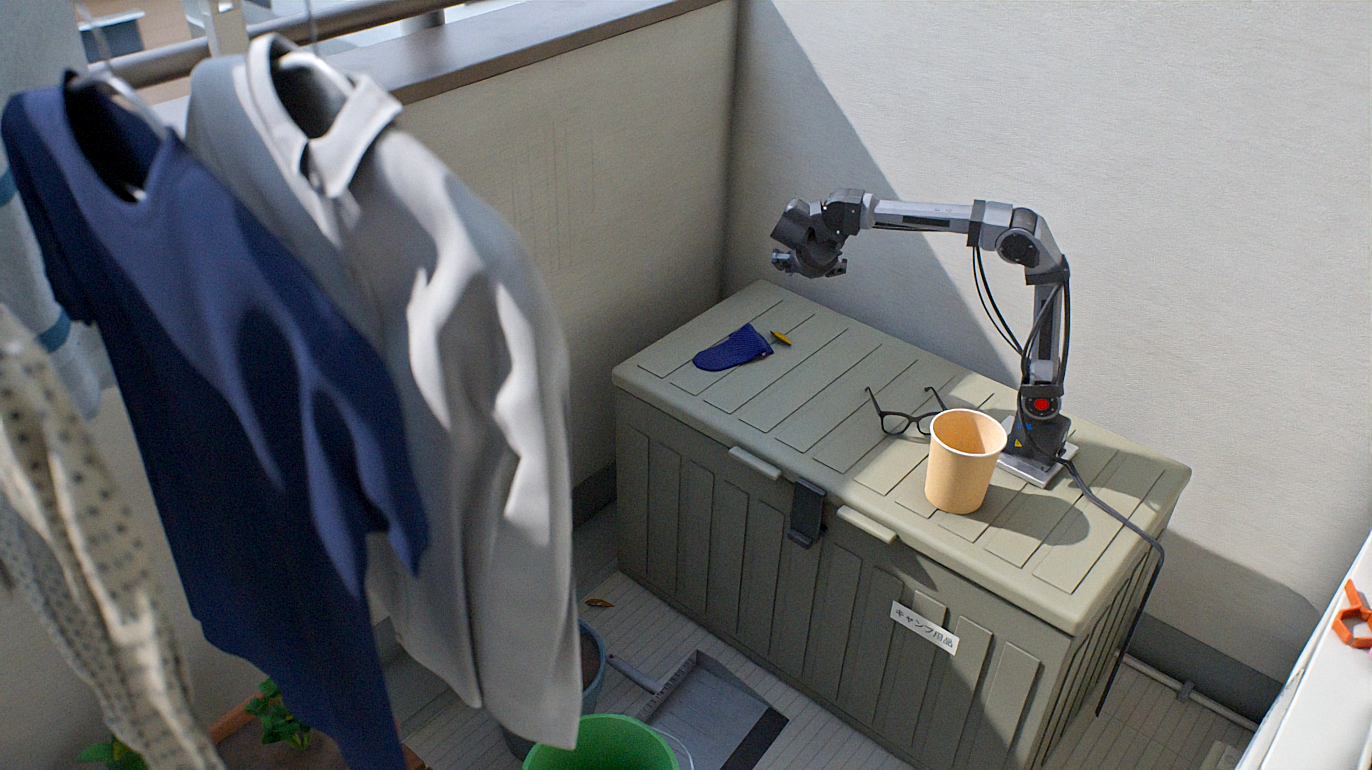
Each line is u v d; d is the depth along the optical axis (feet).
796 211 5.558
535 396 2.801
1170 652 6.999
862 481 5.776
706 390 6.417
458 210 2.679
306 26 4.885
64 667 5.066
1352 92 4.931
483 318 2.860
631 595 7.524
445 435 3.230
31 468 2.153
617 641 7.187
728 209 7.845
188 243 2.514
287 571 3.318
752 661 7.086
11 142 3.049
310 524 2.947
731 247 7.998
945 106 6.321
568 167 6.352
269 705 5.293
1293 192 5.285
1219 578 6.525
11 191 3.427
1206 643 6.797
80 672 3.094
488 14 6.070
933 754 6.208
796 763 6.468
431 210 2.759
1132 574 5.885
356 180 2.936
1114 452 6.047
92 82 2.559
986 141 6.248
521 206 6.179
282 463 2.824
